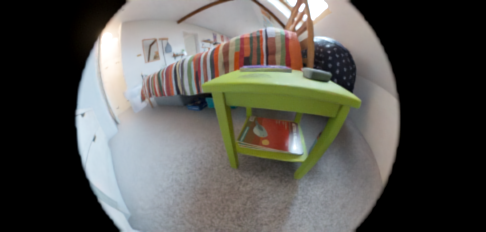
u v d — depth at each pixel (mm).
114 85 1182
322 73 160
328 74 155
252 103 198
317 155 207
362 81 331
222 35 4485
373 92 213
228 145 302
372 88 217
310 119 637
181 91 691
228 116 243
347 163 268
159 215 175
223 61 487
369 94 267
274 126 436
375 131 202
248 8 1765
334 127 148
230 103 216
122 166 319
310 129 546
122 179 239
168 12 1054
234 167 391
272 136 384
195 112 893
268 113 761
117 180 210
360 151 271
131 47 893
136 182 270
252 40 418
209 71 536
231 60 470
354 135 391
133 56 1061
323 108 146
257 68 282
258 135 398
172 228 146
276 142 354
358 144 318
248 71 294
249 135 403
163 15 1071
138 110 1246
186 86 631
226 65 494
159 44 1614
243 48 436
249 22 2971
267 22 2080
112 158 337
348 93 107
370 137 254
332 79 361
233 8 1744
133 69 1197
